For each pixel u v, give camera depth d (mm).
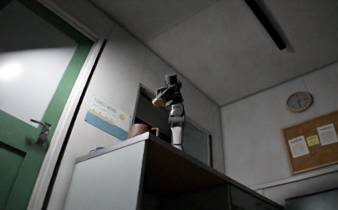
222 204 1428
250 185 2361
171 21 2270
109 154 1213
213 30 2323
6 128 1195
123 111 1861
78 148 1432
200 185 1540
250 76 2777
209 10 2153
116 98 1863
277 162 2325
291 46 2400
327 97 2360
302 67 2612
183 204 1597
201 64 2679
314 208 1859
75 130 1471
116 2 2130
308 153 2162
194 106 2732
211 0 2072
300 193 2012
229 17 2196
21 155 1211
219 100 3141
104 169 1167
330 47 2361
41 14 1684
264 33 2306
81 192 1174
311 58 2500
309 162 2108
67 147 1379
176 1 2100
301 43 2359
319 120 2271
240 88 2945
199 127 2637
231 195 1455
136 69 2213
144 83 2215
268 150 2463
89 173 1227
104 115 1699
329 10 2031
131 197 948
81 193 1170
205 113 2860
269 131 2583
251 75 2764
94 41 1997
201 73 2786
